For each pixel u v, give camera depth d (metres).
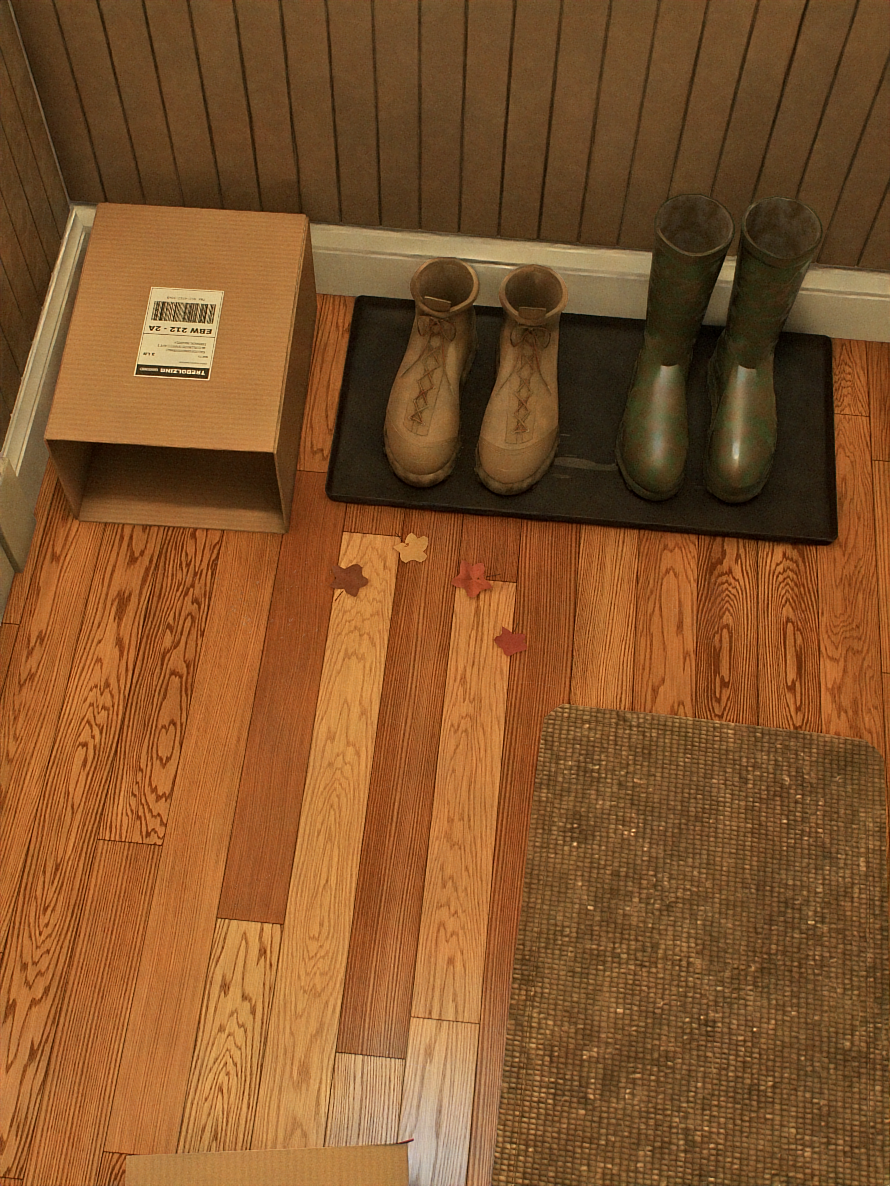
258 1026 1.754
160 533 2.071
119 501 2.090
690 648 2.000
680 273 1.909
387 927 1.813
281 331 1.982
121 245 2.047
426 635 2.002
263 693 1.958
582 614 2.021
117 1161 1.681
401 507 2.098
